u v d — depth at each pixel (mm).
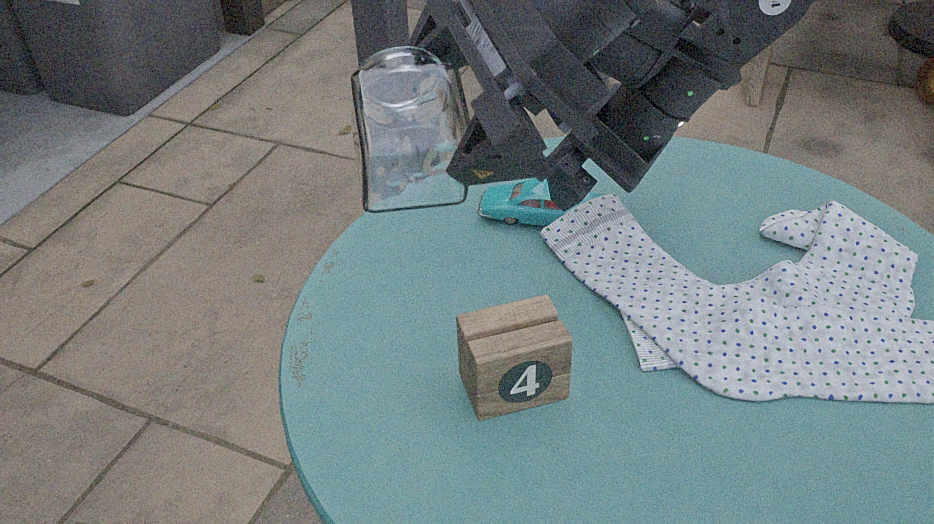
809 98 2427
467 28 447
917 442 613
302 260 1956
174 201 2151
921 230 795
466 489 598
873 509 572
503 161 432
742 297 706
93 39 2324
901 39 2650
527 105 481
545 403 652
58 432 1593
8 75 2575
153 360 1730
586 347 698
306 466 616
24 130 2447
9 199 2182
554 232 791
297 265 1943
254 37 2853
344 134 2363
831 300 718
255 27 2871
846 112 2365
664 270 753
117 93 2429
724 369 662
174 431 1587
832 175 2137
